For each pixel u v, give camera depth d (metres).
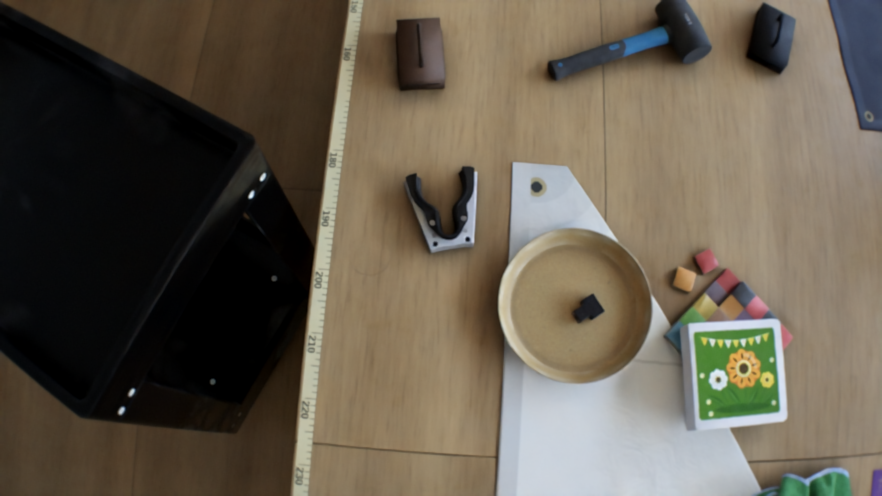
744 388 0.989
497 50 1.200
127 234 0.939
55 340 0.896
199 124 0.930
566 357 1.053
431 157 1.144
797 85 1.196
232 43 1.903
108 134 0.980
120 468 1.586
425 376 1.049
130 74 0.934
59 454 1.589
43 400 1.625
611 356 1.054
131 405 0.916
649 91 1.183
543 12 1.223
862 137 1.171
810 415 1.033
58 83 1.005
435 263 1.097
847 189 1.141
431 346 1.062
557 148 1.151
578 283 1.084
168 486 1.579
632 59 1.200
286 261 1.273
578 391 1.044
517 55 1.198
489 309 1.078
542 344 1.058
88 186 0.958
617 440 1.024
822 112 1.182
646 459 1.016
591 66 1.173
